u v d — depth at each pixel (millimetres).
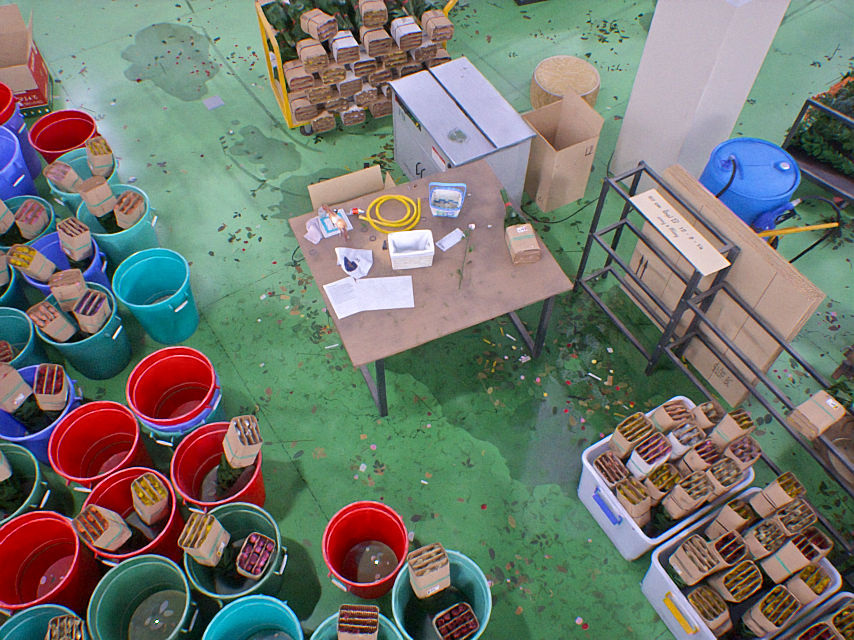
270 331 4667
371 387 4386
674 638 3618
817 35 6445
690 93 4473
